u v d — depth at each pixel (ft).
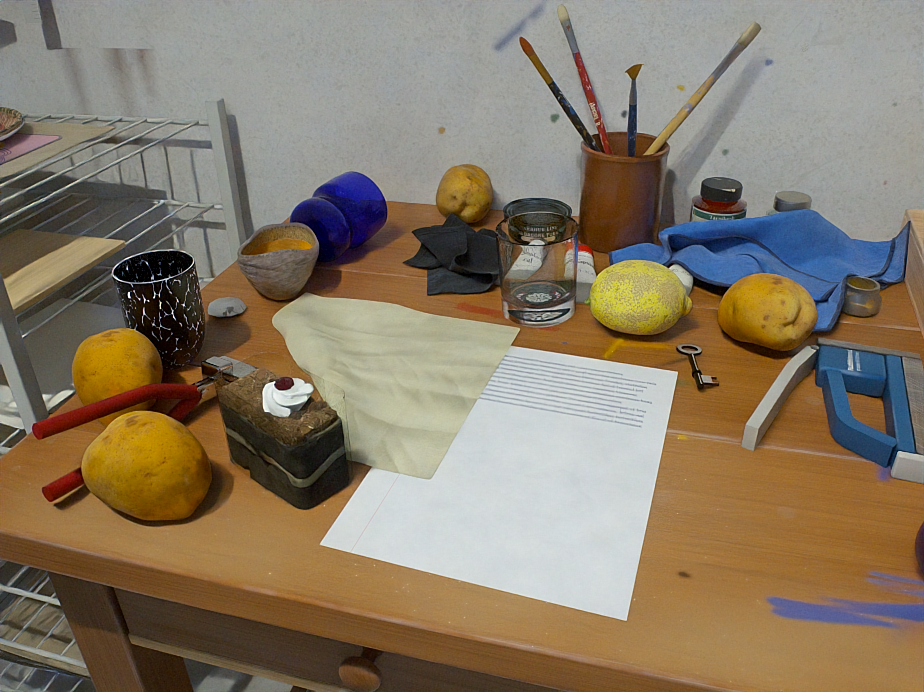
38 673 4.567
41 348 3.502
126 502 1.783
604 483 1.951
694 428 2.136
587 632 1.570
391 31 3.308
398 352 2.496
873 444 1.973
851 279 2.680
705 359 2.435
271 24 3.432
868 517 1.823
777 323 2.322
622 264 2.495
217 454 2.088
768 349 2.477
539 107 3.299
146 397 2.049
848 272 2.856
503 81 3.286
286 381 1.891
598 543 1.776
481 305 2.773
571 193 3.448
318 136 3.640
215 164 3.704
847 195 3.134
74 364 2.156
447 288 2.851
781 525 1.810
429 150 3.527
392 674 1.947
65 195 4.065
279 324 2.619
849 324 2.600
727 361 2.422
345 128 3.584
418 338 2.577
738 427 2.135
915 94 2.886
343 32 3.365
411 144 3.536
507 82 3.284
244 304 2.770
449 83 3.352
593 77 3.180
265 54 3.509
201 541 1.812
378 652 1.901
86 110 3.910
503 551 1.763
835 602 1.613
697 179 3.269
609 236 3.070
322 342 2.481
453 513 1.872
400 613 1.622
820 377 2.265
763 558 1.725
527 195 3.508
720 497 1.898
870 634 1.540
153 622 2.129
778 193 2.988
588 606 1.623
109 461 1.765
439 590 1.673
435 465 2.021
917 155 2.988
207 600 1.754
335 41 3.394
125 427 1.805
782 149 3.117
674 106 3.150
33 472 2.037
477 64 3.280
